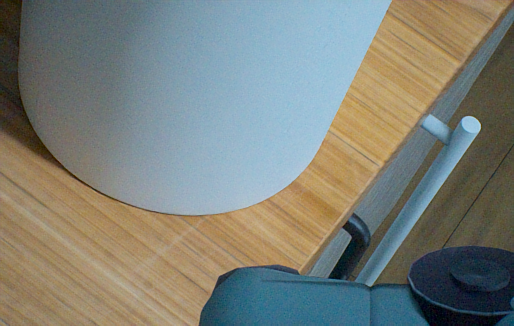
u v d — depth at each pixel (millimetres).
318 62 384
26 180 447
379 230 1560
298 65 379
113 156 426
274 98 392
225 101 387
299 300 110
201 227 453
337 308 109
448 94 980
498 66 1776
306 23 358
